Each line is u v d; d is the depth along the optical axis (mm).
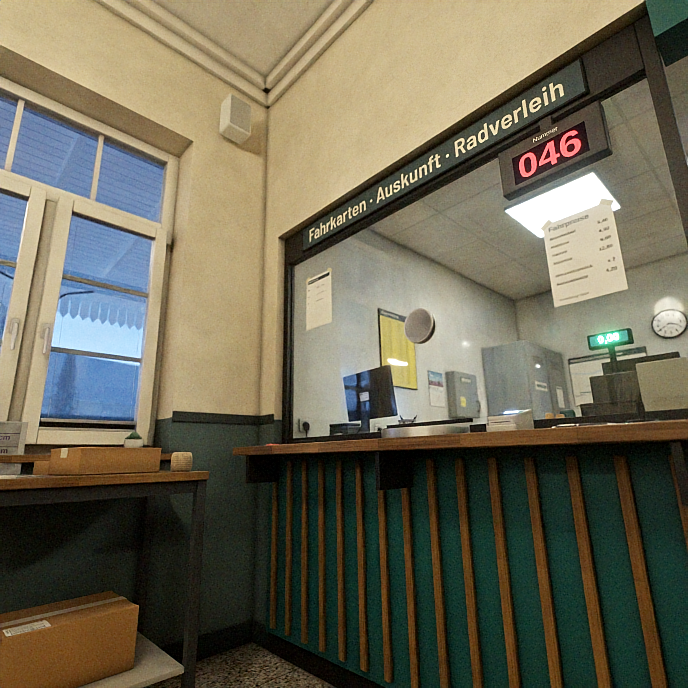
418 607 1492
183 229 2406
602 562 1122
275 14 2507
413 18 2037
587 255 1359
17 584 1600
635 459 1106
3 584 1574
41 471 1573
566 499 1208
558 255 1426
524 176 1487
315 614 1847
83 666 1340
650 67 1297
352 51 2358
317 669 1808
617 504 1118
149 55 2422
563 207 3219
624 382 1471
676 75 2142
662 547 1038
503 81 1612
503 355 4240
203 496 1594
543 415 4053
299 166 2568
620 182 2983
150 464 1610
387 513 1654
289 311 2513
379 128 2089
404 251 3805
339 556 1775
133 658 1443
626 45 1358
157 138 2488
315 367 2821
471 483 1423
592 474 1171
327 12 2471
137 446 1984
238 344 2454
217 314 2399
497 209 3280
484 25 1720
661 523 1047
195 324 2296
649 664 1008
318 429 2736
